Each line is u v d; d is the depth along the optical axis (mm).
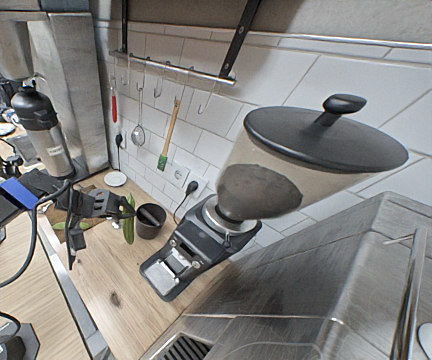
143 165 706
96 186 830
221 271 518
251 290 255
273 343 142
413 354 107
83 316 1044
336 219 245
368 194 258
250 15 252
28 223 717
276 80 270
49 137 627
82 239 273
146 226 534
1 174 441
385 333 114
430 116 190
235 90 319
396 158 131
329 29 214
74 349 454
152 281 508
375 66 200
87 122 644
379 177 241
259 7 248
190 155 485
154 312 487
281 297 186
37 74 820
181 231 302
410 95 193
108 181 835
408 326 96
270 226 410
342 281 143
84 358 442
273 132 155
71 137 760
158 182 686
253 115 182
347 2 196
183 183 560
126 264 578
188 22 326
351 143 138
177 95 417
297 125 157
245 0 255
